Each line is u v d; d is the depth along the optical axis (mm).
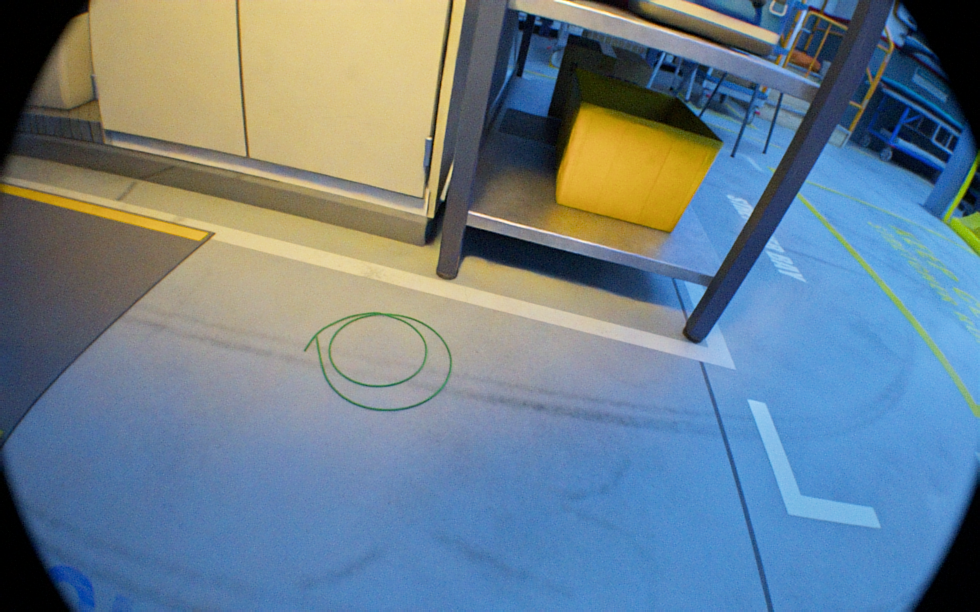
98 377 573
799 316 1127
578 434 686
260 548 468
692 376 849
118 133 861
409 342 761
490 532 542
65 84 832
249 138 821
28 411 502
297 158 836
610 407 743
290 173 879
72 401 535
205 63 738
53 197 850
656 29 637
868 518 660
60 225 788
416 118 764
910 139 4166
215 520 478
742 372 891
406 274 905
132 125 826
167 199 937
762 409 816
